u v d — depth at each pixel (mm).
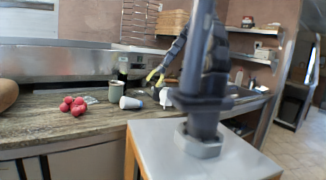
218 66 461
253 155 530
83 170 670
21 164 546
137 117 767
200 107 447
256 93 1504
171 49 846
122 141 745
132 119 741
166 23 1372
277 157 2047
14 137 487
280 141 2481
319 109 4649
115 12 1320
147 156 470
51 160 580
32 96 823
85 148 649
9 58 710
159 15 1444
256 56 1631
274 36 1660
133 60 1099
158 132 605
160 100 933
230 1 2051
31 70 783
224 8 2049
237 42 2021
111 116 743
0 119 564
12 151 494
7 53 699
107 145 705
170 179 397
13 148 471
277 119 3092
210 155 491
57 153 587
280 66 1633
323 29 4021
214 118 491
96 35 1290
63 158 606
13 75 740
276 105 1744
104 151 705
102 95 987
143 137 561
